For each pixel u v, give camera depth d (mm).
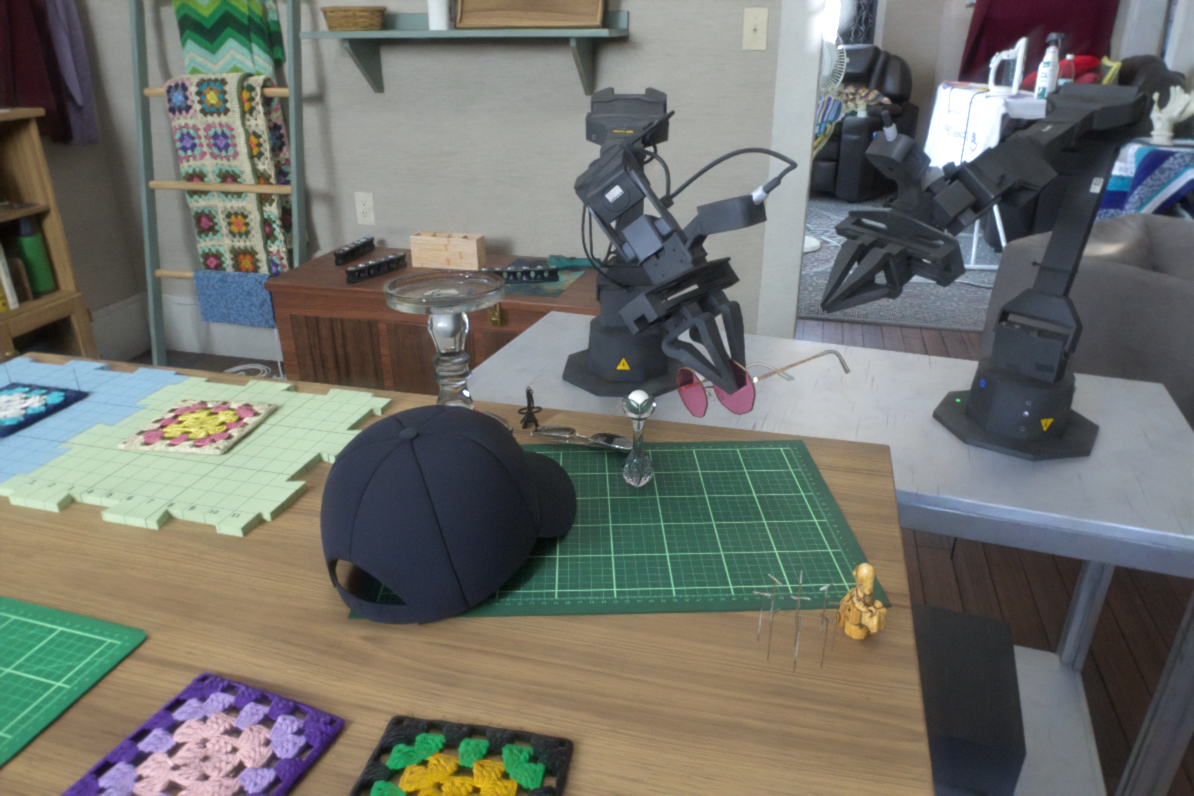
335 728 553
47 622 655
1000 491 973
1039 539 945
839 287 808
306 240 2905
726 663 620
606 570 723
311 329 2514
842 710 576
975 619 1430
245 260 2845
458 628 657
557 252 2772
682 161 2548
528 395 976
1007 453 1056
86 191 2985
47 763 531
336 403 1027
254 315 2806
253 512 796
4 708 570
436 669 615
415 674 610
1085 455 1051
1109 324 1826
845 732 558
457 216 2809
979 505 952
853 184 5918
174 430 942
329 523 651
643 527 785
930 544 2073
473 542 643
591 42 2449
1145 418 1154
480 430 688
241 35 2642
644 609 675
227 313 2831
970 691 1274
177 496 823
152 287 2849
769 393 1236
